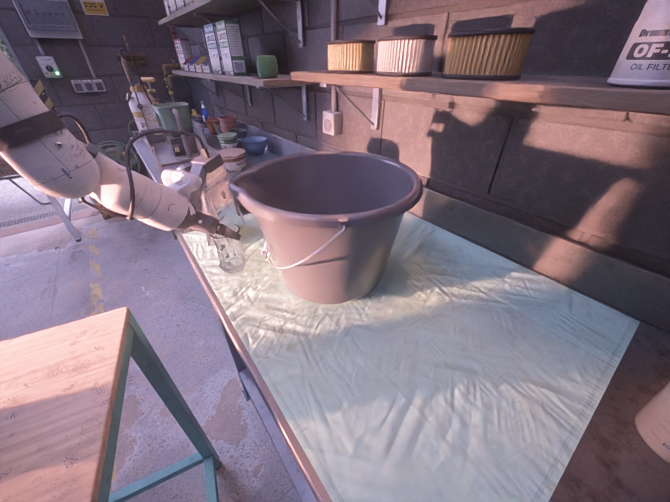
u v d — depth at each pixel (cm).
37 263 215.1
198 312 172.1
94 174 35.3
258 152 157.2
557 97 35.6
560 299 58.6
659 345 49.3
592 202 55.6
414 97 79.1
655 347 49.0
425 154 82.7
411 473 34.3
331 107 109.5
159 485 102.3
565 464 35.0
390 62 56.0
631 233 52.6
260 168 57.9
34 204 304.2
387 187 62.1
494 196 71.0
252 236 80.4
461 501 32.1
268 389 43.3
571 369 45.5
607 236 56.0
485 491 32.9
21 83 28.8
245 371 116.0
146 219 45.4
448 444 36.9
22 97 28.8
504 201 69.7
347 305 57.7
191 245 76.8
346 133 107.7
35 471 36.2
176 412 79.5
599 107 32.9
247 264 69.5
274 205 63.1
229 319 55.0
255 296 60.1
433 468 34.7
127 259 218.4
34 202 308.5
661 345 49.3
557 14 50.5
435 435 37.8
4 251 229.0
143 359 65.3
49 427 40.5
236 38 113.3
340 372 45.4
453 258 70.9
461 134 72.0
